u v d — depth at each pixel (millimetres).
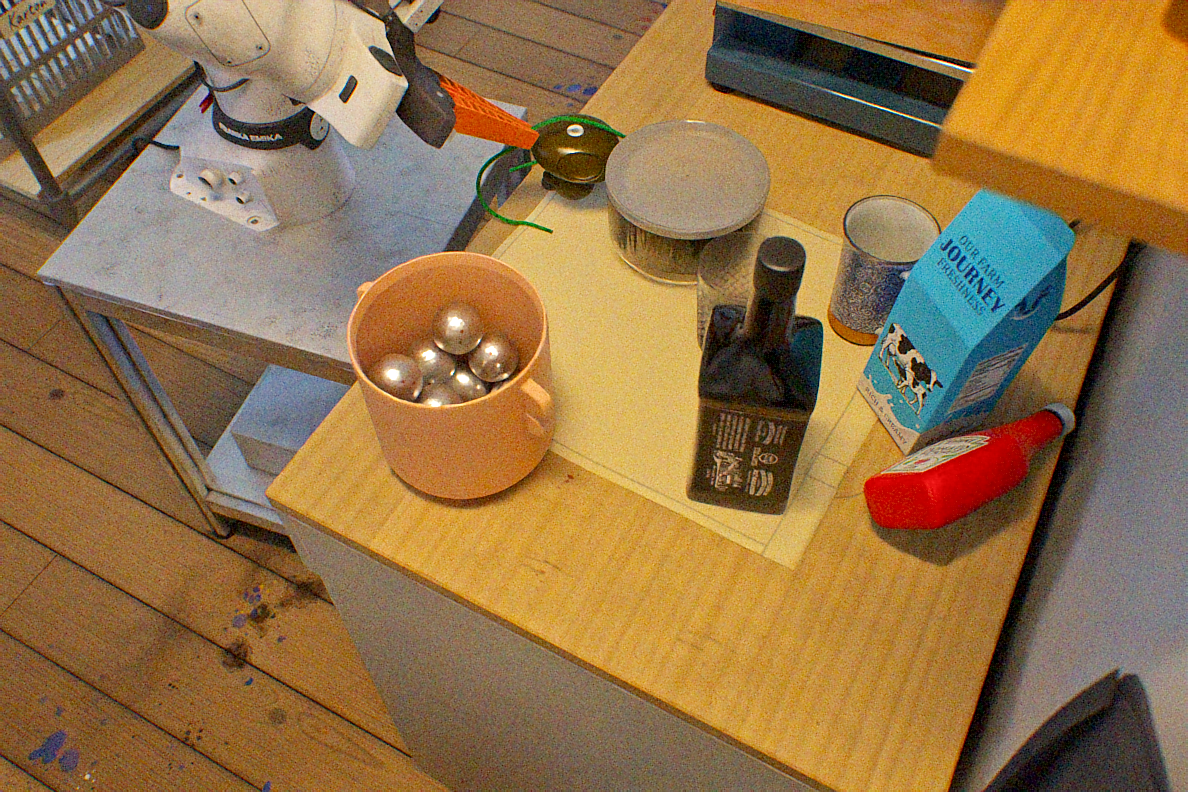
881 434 903
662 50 1215
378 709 1552
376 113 783
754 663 784
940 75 1187
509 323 869
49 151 1932
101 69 2032
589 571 828
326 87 799
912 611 808
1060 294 742
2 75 1994
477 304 864
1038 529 993
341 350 1127
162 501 1760
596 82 2399
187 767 1504
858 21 1035
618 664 784
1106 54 314
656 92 1171
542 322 784
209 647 1609
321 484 876
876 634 797
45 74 1995
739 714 762
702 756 822
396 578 867
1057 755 515
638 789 990
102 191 2195
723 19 1152
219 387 1898
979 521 854
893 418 883
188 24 719
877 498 809
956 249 753
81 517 1742
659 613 808
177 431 1485
